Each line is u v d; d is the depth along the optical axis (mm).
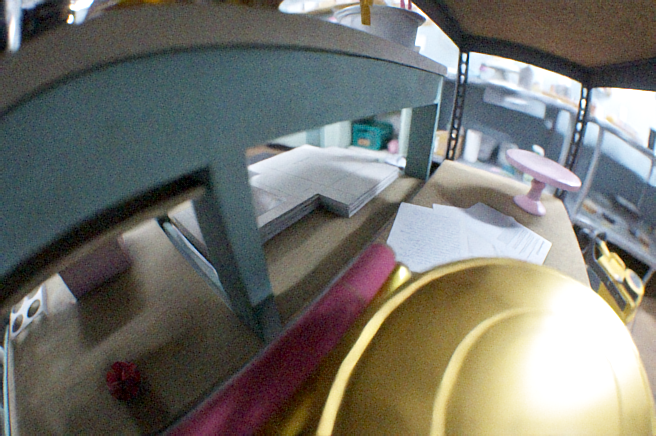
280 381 152
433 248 386
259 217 538
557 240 380
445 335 138
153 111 127
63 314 294
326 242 527
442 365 120
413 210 491
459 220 454
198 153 166
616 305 432
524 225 434
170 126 141
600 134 669
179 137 149
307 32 191
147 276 424
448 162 761
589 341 97
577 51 249
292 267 462
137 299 370
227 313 366
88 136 97
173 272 439
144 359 272
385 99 373
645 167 668
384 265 259
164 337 313
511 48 469
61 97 72
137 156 129
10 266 59
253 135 202
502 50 492
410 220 459
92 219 153
